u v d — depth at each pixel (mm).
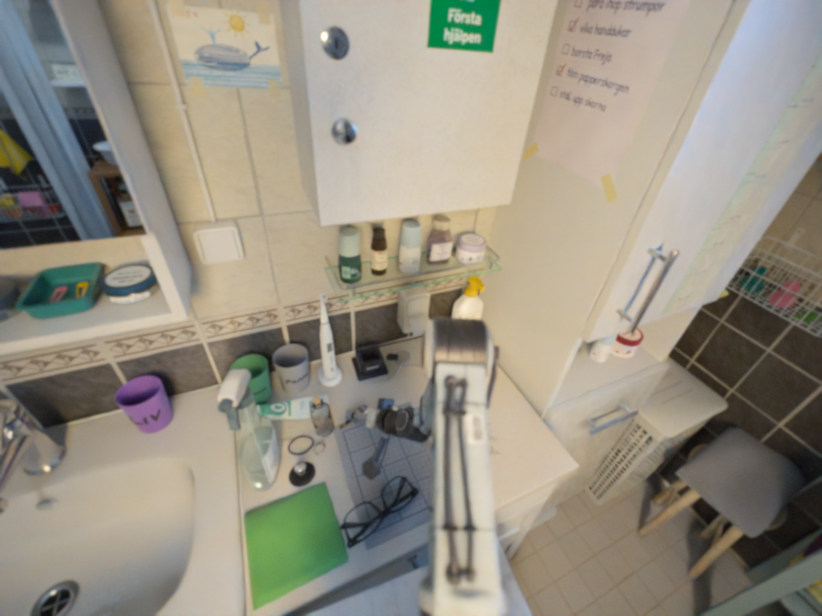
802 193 1041
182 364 749
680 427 1150
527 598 1244
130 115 460
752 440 1248
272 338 808
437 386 327
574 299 701
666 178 508
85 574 637
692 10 440
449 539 257
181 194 575
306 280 760
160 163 540
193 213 598
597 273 641
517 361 912
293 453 701
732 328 1267
